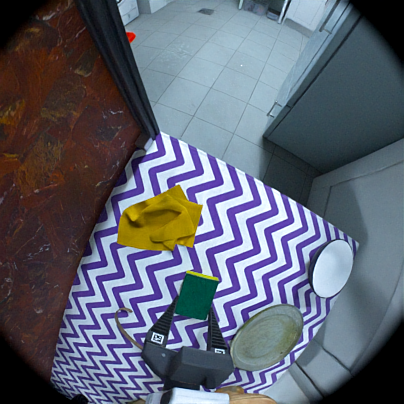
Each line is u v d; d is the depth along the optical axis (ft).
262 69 4.351
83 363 1.031
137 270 1.240
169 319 0.924
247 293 1.225
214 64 4.323
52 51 0.334
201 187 1.344
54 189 0.707
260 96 4.172
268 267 1.258
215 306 1.206
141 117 1.036
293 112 2.659
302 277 1.243
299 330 1.109
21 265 0.568
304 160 3.802
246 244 1.285
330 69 1.481
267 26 4.857
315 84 1.862
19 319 0.536
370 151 2.154
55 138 0.584
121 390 0.984
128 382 1.020
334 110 2.044
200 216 1.312
